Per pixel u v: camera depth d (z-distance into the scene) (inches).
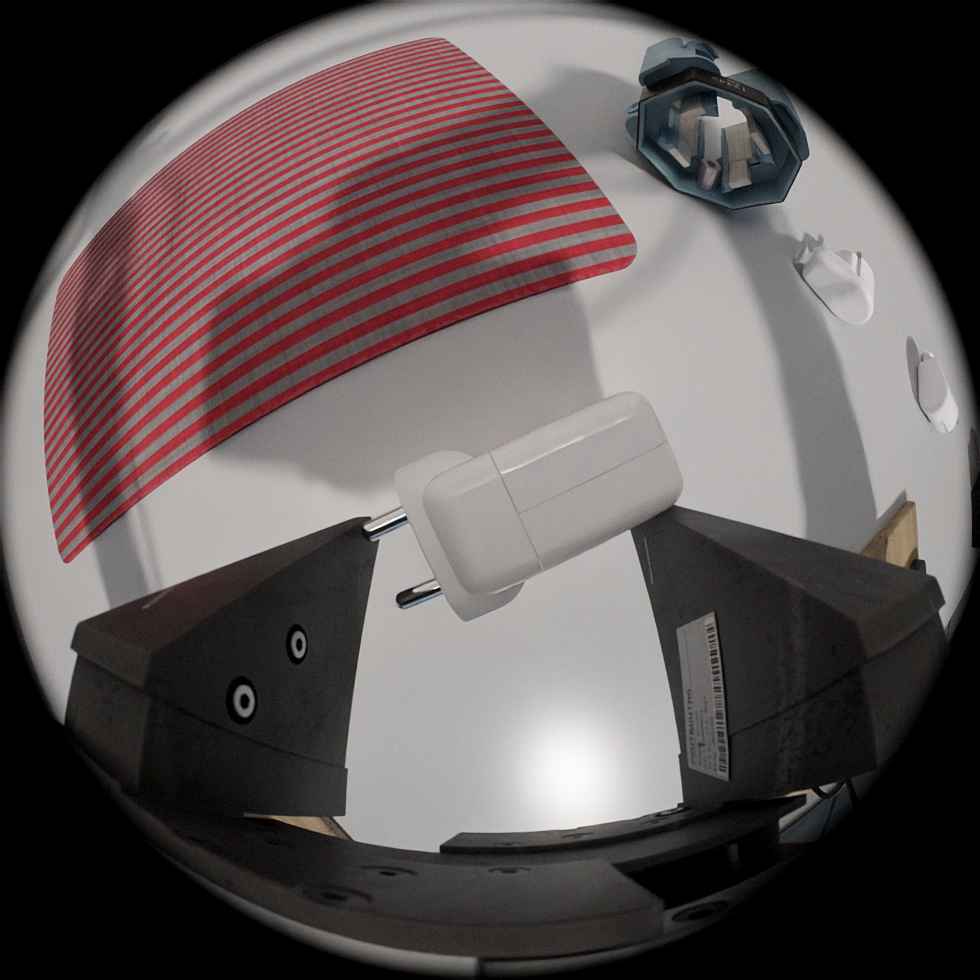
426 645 6.20
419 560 6.21
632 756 6.13
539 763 6.16
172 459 6.20
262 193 6.20
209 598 1.98
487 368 6.20
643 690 6.13
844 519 6.05
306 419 6.25
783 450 6.09
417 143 6.13
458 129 6.12
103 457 6.26
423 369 6.22
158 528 6.32
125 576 6.35
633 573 6.15
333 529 4.00
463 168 6.11
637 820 2.28
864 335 6.03
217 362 6.19
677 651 3.14
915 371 5.97
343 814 2.57
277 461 6.26
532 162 6.09
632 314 6.16
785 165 3.91
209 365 6.19
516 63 6.21
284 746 2.10
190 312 6.21
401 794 6.21
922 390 5.67
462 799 6.19
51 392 6.36
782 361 6.09
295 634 2.62
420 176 6.12
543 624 6.17
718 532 2.74
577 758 6.15
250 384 6.17
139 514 6.33
